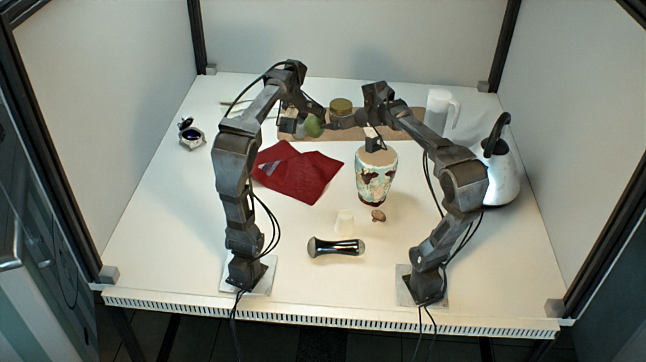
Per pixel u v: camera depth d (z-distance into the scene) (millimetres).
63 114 1105
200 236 1401
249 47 2044
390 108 1152
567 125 1354
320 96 1991
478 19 1891
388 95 1190
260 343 2078
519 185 1536
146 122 1595
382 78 2092
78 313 1770
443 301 1241
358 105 1947
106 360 1983
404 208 1510
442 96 1602
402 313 1225
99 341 2049
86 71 1192
